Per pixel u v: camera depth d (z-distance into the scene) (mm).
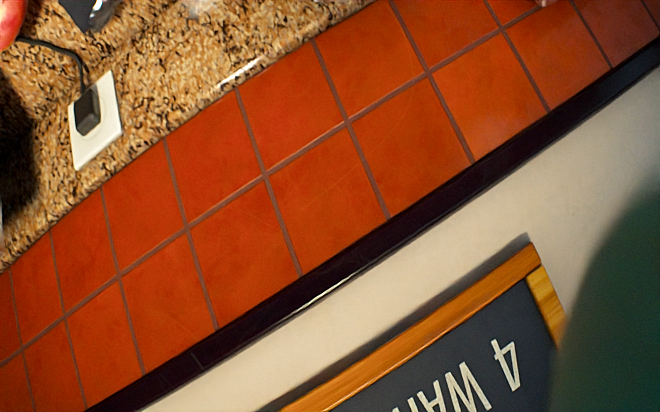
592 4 549
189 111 533
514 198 501
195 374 450
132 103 535
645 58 514
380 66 540
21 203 512
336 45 551
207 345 457
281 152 519
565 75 524
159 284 487
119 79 547
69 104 545
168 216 508
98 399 453
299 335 476
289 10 552
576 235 486
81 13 475
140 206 513
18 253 503
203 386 466
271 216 500
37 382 458
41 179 518
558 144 514
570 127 497
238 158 521
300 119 528
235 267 488
